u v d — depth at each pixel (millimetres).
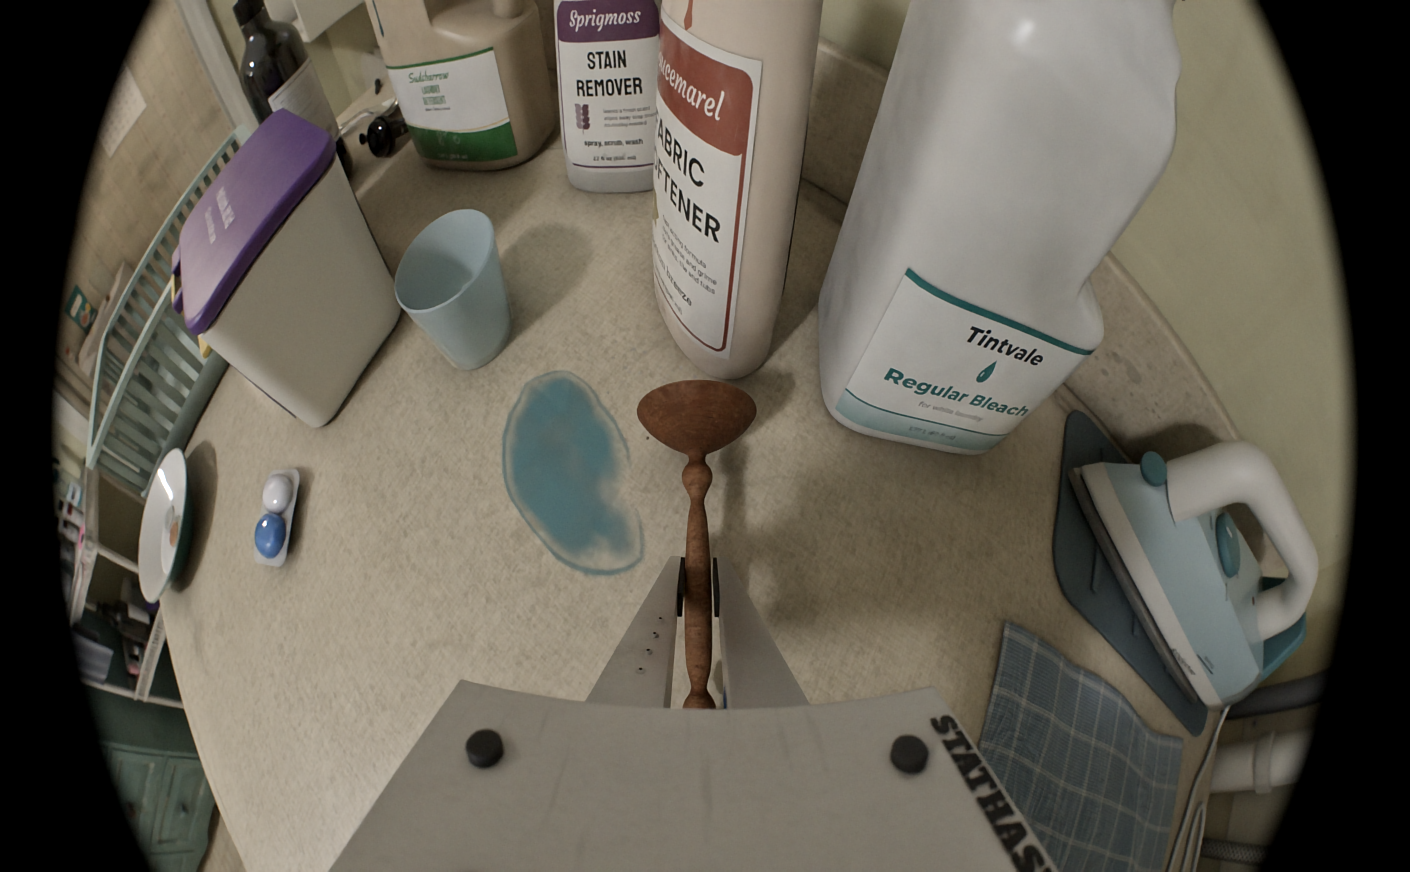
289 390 174
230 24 336
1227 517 136
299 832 122
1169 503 160
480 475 215
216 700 134
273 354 155
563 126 259
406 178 312
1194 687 155
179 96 559
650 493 218
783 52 110
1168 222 147
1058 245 107
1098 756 163
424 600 187
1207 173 107
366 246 196
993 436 210
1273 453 125
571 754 53
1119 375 223
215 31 301
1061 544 215
